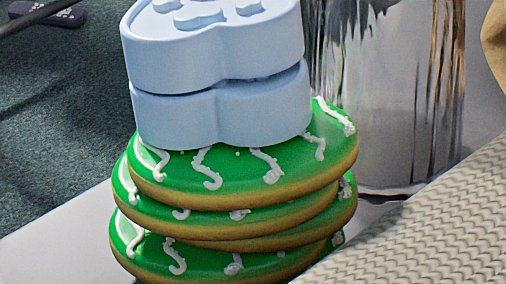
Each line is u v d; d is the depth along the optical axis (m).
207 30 0.453
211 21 0.461
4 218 1.657
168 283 0.486
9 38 2.074
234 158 0.464
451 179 0.438
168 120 0.464
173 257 0.488
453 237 0.401
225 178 0.453
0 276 0.531
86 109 1.864
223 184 0.451
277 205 0.460
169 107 0.460
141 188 0.472
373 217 0.535
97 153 1.763
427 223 0.413
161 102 0.461
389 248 0.404
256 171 0.454
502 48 0.606
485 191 0.421
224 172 0.457
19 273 0.531
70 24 2.067
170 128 0.465
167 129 0.466
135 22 0.476
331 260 0.410
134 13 0.482
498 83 0.611
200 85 0.458
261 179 0.450
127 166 0.498
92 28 2.071
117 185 0.489
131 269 0.497
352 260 0.404
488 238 0.396
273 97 0.452
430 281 0.380
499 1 0.618
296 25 0.462
